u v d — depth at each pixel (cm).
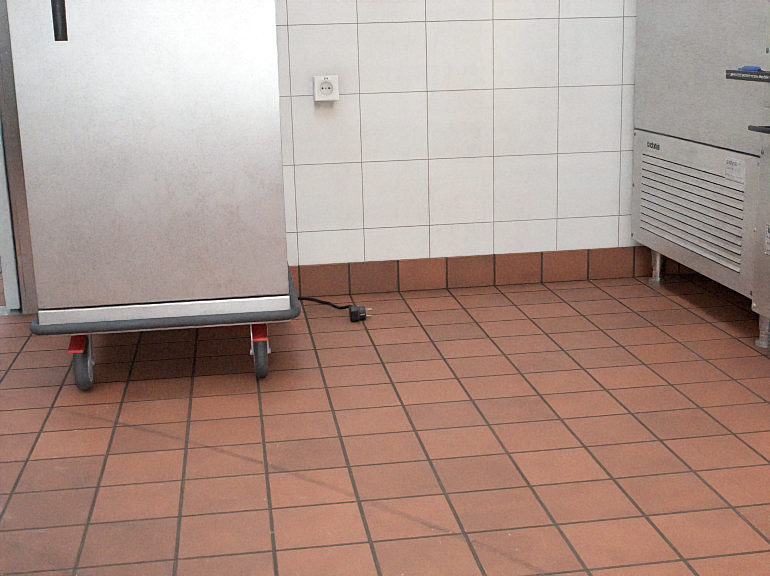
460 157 315.4
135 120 218.0
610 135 320.5
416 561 157.7
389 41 304.5
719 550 158.1
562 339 267.9
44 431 214.3
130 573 156.3
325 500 179.3
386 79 306.9
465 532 166.4
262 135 222.4
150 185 221.5
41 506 179.6
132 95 216.7
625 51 315.2
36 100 214.2
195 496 182.1
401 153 312.5
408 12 303.3
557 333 273.3
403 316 293.7
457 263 322.0
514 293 315.8
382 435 207.5
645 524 167.2
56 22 205.4
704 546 159.5
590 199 324.3
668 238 296.2
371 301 311.0
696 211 277.4
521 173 319.2
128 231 223.0
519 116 315.1
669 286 319.0
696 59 271.8
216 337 278.2
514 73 311.9
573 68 314.1
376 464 193.7
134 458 199.3
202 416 220.5
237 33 216.9
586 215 325.3
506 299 309.0
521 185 320.1
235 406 226.0
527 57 311.3
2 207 303.3
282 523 171.2
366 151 310.9
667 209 296.3
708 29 263.8
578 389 230.7
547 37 310.8
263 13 216.7
